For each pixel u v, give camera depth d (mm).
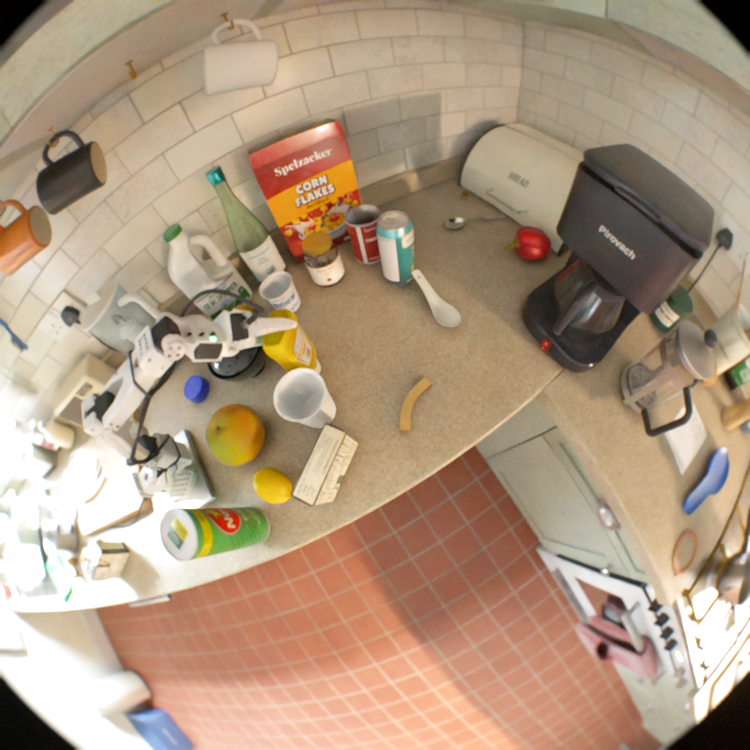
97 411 223
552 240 525
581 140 479
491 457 965
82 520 378
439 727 513
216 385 512
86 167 160
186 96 264
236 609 974
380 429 430
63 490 444
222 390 505
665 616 174
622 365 400
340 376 481
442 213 642
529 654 680
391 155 596
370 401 453
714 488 225
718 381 316
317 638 888
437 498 1152
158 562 355
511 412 408
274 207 476
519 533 1007
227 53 160
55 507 359
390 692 692
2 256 120
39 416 461
